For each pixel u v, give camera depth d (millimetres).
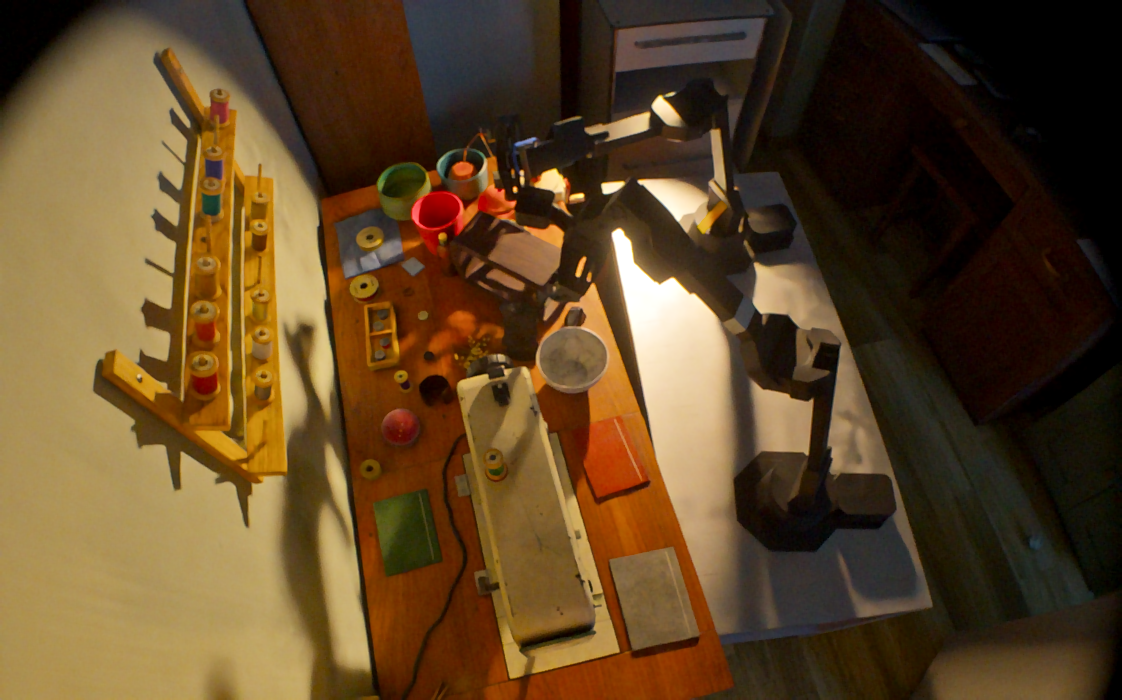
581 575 640
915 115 1666
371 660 905
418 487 992
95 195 431
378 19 1041
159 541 434
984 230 1980
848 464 1066
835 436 1089
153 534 428
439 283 1157
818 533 1013
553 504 673
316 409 936
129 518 402
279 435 627
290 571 678
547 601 631
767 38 1459
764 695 1493
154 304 502
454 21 1550
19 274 330
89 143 428
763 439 1099
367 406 1062
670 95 921
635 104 1537
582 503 957
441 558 939
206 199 564
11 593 279
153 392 448
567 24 1860
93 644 333
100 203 437
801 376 681
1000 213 1501
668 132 900
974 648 1288
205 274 511
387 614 913
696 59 1392
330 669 724
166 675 399
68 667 307
